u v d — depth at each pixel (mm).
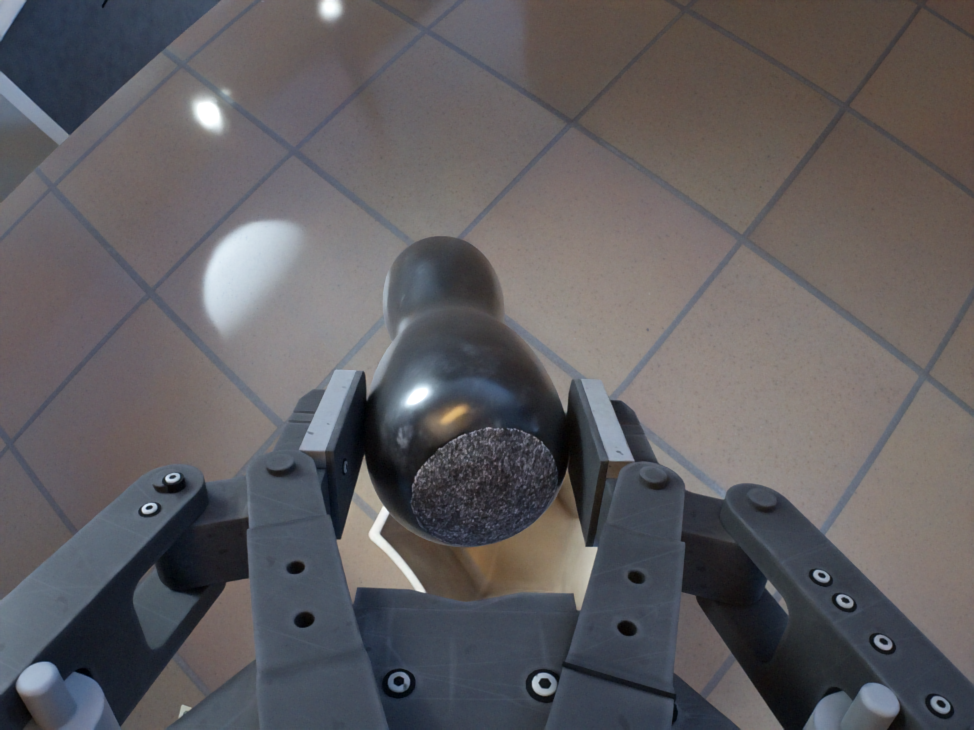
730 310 478
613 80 548
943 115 517
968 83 526
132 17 746
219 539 99
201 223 535
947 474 428
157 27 796
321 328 497
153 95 585
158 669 90
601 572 79
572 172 523
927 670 69
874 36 548
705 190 510
